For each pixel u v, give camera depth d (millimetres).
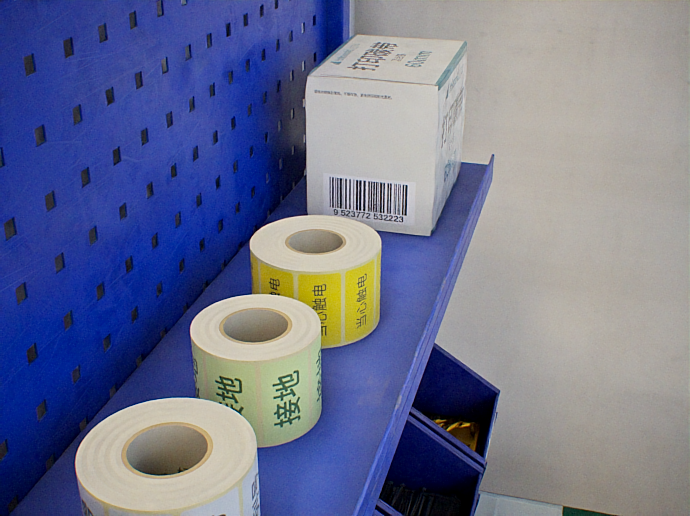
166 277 661
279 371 532
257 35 778
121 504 417
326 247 690
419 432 931
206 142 701
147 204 617
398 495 953
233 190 768
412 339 664
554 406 1438
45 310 512
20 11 456
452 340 1437
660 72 1180
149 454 472
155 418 475
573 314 1361
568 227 1304
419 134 781
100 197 555
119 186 577
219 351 533
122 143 574
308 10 906
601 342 1368
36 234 494
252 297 593
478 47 1229
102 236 564
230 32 722
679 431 1397
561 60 1207
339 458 543
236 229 786
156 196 629
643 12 1154
